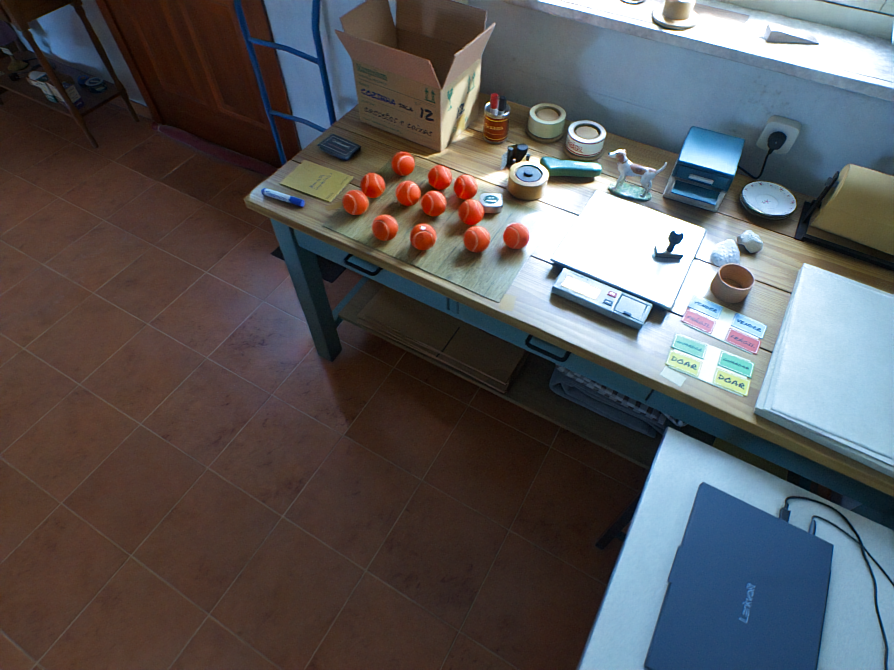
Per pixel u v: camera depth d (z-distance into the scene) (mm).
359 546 1694
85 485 1804
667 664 861
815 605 912
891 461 996
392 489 1802
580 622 1572
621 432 1726
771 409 1058
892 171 1380
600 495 1793
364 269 1424
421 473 1835
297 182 1489
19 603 1594
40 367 2076
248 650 1527
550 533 1720
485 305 1244
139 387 2026
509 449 1888
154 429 1926
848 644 898
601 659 884
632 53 1494
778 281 1291
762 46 1343
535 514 1755
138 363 2089
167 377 2052
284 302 2271
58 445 1888
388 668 1503
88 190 2685
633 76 1537
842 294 1232
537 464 1856
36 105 3122
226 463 1852
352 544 1698
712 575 939
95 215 2580
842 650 893
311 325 1935
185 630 1555
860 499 1140
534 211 1427
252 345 2141
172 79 2689
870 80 1252
